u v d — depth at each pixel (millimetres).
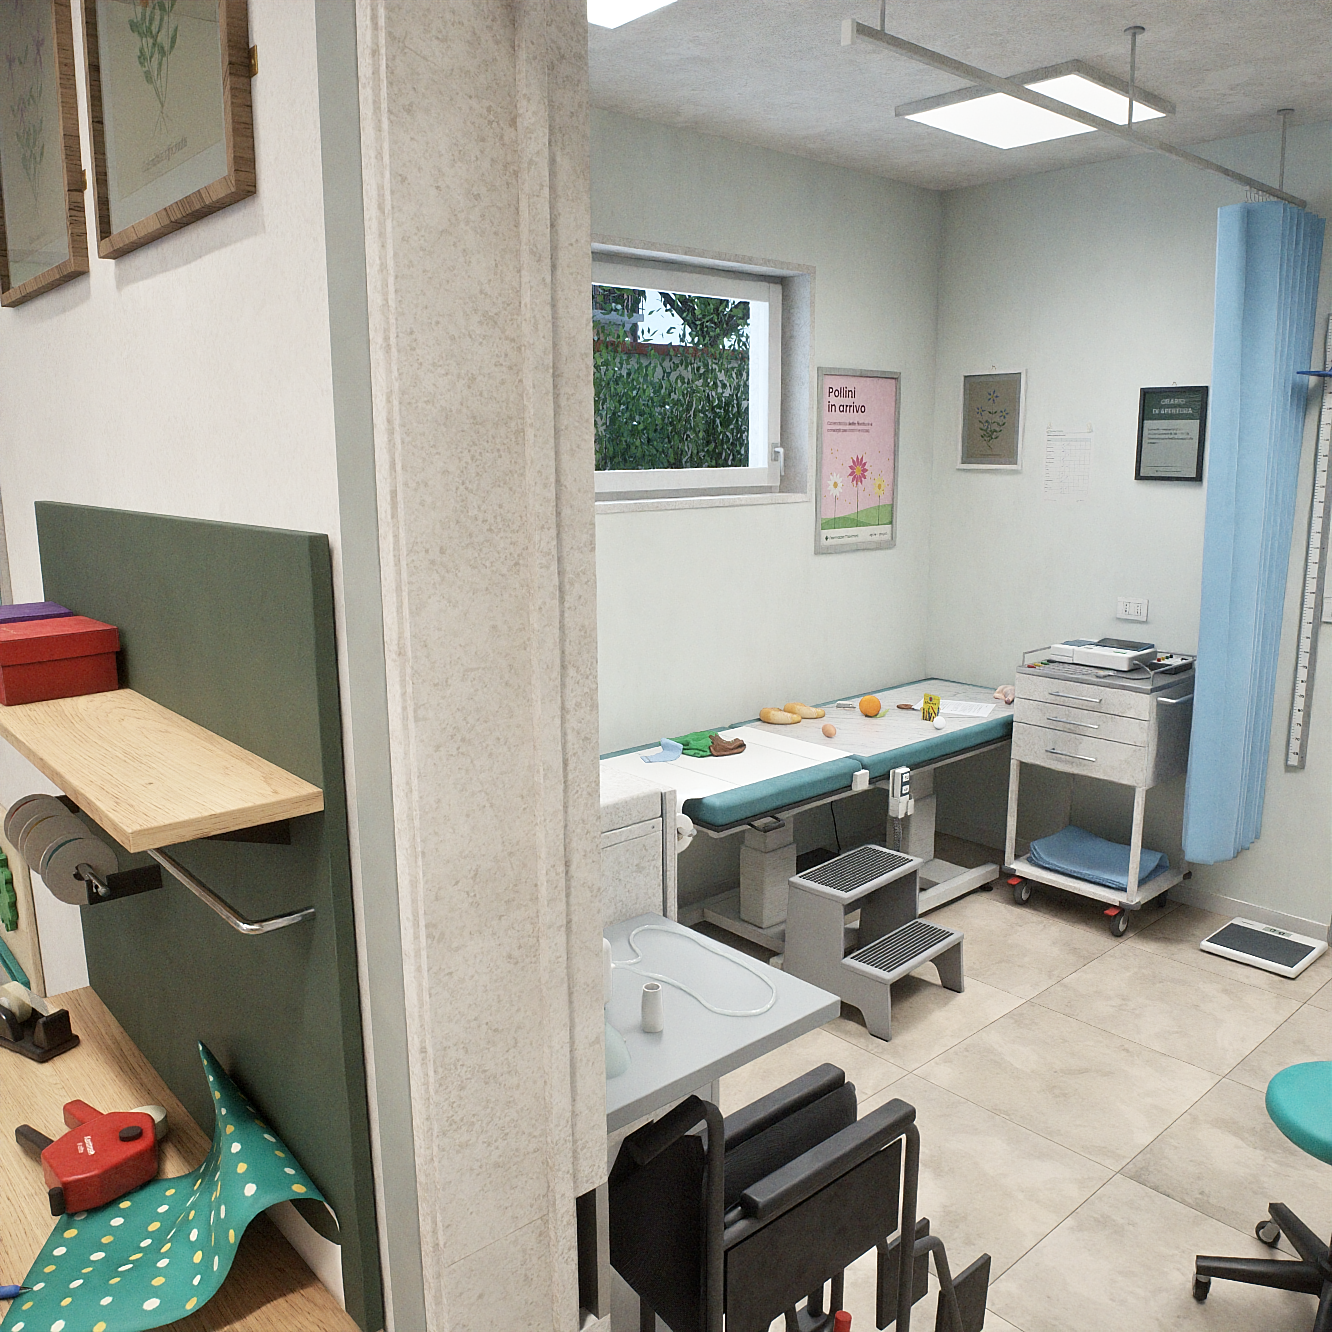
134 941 1411
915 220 4435
